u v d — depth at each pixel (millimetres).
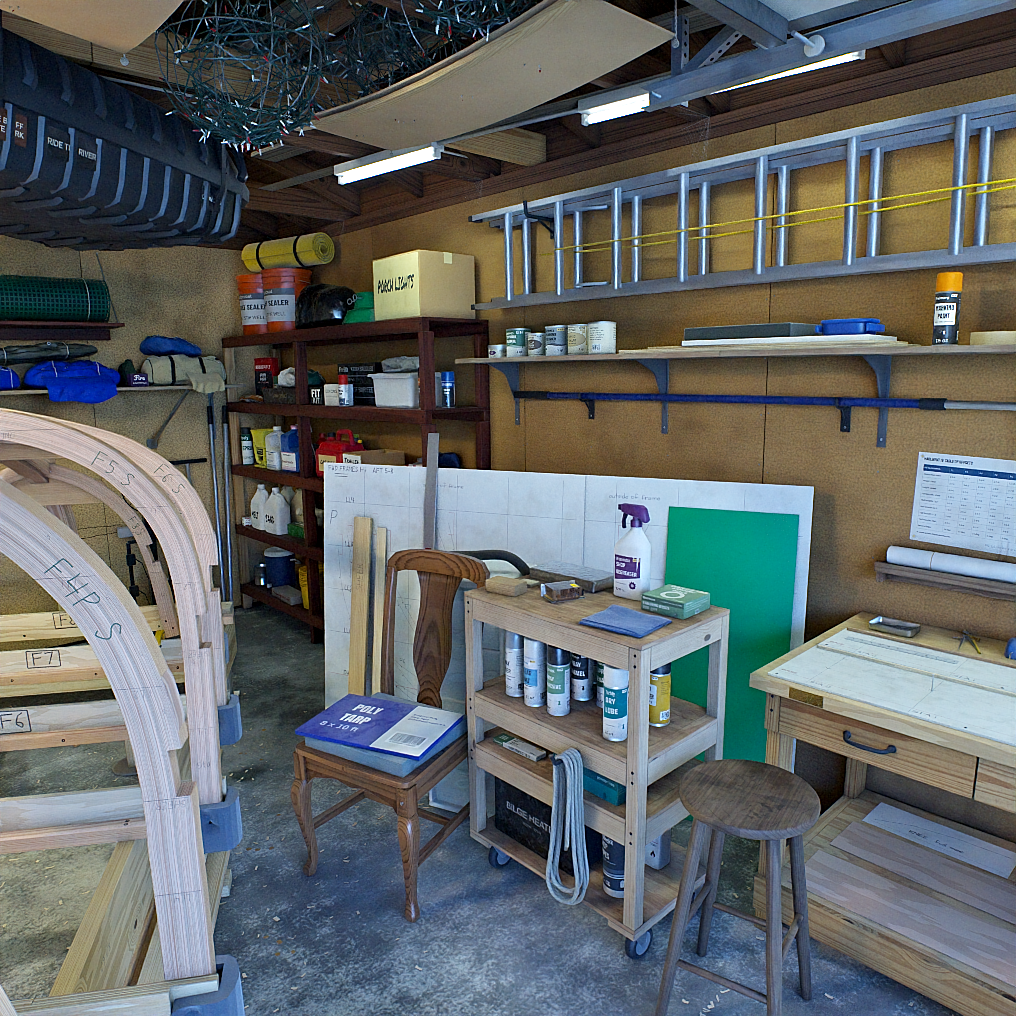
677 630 1924
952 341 2065
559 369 3380
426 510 3125
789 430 2636
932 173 2198
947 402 2195
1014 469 2148
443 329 3864
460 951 2109
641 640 1856
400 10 1863
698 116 2712
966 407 2161
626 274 3050
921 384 2303
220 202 2580
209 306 4895
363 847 2591
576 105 2569
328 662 3441
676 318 2908
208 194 2494
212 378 4585
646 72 2488
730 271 2646
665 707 2069
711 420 2857
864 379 2427
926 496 2335
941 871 2125
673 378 2954
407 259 3481
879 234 2307
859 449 2468
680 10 2195
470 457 3903
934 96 2164
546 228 3272
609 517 2812
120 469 1799
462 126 2217
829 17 1561
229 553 5056
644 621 1967
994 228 2103
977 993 1722
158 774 1272
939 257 2099
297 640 4643
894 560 2376
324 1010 1906
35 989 1957
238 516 5165
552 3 1526
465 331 3744
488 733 2412
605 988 1970
